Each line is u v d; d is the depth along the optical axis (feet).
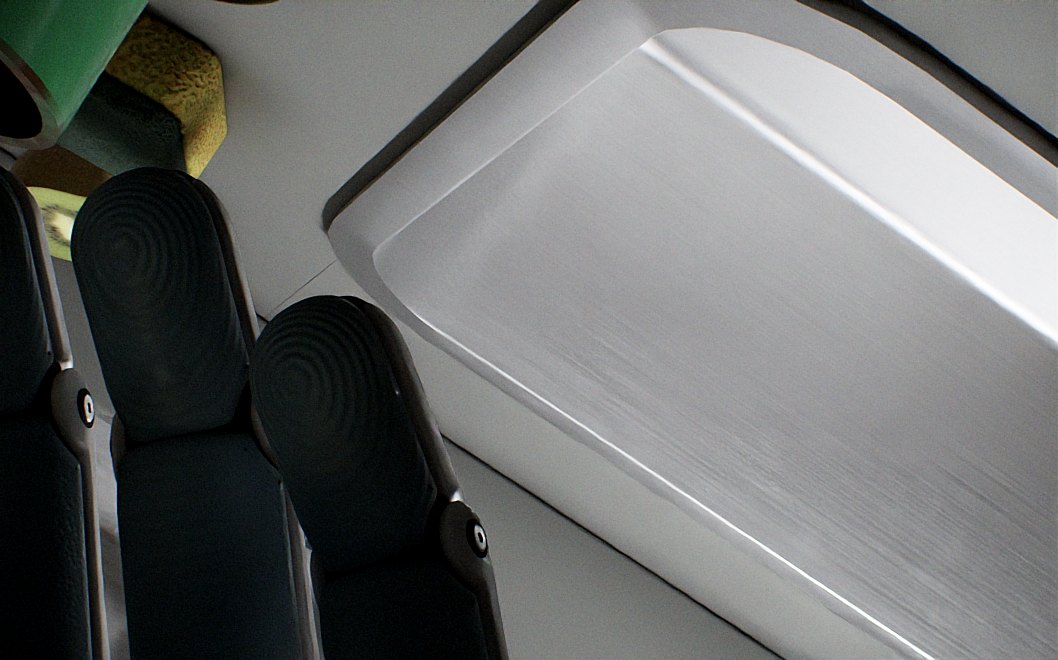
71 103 1.413
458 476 2.818
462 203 2.370
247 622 0.546
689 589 2.876
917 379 2.547
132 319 0.554
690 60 2.464
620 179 2.458
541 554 2.840
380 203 2.096
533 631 2.818
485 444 2.757
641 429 2.438
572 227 2.435
